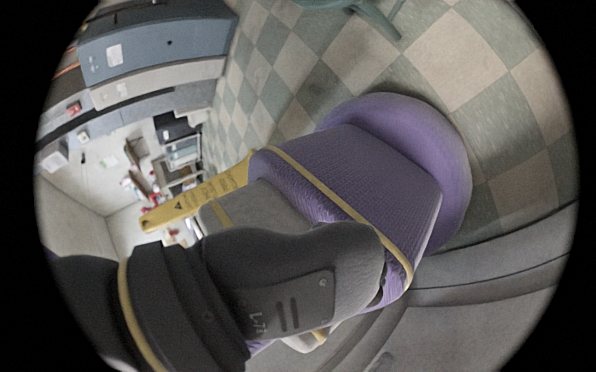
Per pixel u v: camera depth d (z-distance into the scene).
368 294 0.076
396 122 0.364
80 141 0.660
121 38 0.415
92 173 1.476
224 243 0.058
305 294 0.059
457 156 0.311
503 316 0.135
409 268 0.187
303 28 0.600
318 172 0.271
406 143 0.365
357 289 0.071
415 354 0.213
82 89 0.433
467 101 0.340
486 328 0.147
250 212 0.240
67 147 0.572
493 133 0.313
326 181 0.260
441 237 0.369
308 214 0.244
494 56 0.225
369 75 0.522
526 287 0.142
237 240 0.060
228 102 1.324
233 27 0.877
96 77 0.451
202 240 0.059
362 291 0.073
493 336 0.119
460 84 0.336
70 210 1.169
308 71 0.686
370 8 0.264
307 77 0.703
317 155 0.304
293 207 0.263
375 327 0.396
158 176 2.423
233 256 0.056
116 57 0.478
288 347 0.477
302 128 0.846
